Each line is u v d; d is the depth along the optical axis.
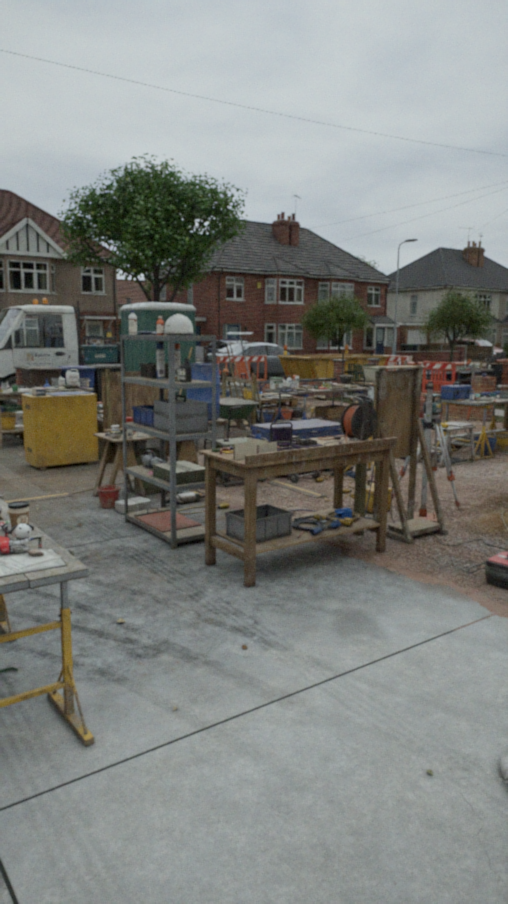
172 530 5.068
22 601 4.083
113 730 2.766
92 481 7.391
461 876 2.034
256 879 2.016
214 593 4.234
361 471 5.365
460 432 11.379
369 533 5.535
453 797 2.381
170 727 2.790
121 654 3.420
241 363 20.278
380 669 3.289
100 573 4.569
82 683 3.134
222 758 2.589
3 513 3.244
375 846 2.150
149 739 2.707
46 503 6.424
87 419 8.175
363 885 1.997
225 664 3.326
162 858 2.094
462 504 6.520
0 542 2.736
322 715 2.887
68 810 2.301
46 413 7.865
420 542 5.319
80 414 8.113
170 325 4.986
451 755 2.619
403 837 2.190
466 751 2.645
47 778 2.465
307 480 7.530
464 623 3.823
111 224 23.257
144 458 5.737
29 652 3.434
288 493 6.915
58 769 2.516
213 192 22.264
